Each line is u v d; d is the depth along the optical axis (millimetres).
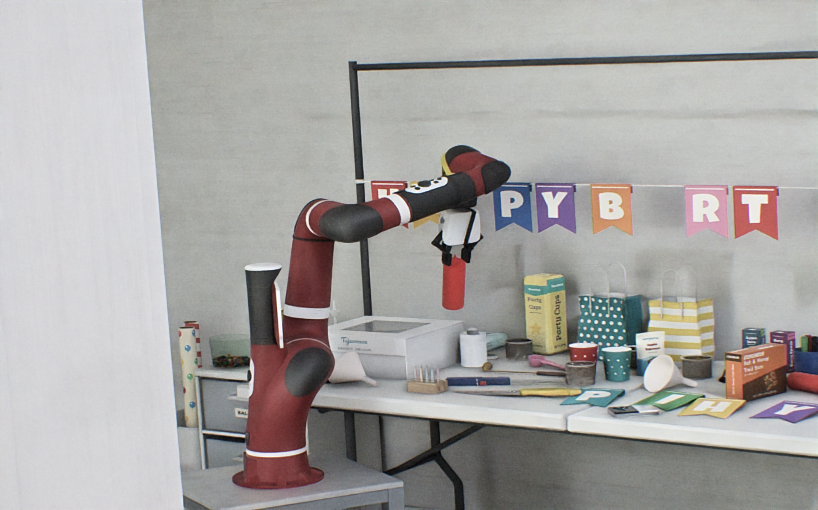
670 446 4933
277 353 4324
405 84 5192
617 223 4610
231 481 4407
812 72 4520
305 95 5394
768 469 4785
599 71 4845
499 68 5012
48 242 958
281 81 5434
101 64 981
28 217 946
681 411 4182
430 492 5407
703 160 4726
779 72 4568
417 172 5224
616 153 4861
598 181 4907
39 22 944
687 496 4933
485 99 5055
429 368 4776
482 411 4312
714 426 4017
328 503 4270
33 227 949
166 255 5813
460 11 5047
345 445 5310
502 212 4791
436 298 5268
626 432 4106
